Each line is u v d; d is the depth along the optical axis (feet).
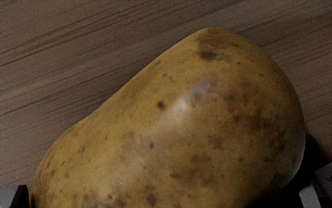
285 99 0.613
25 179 0.813
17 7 0.730
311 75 0.807
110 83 0.778
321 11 0.777
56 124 0.790
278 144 0.595
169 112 0.580
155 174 0.579
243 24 0.771
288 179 0.618
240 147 0.575
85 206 0.592
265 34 0.779
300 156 0.629
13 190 0.646
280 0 0.765
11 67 0.755
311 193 0.633
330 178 0.776
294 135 0.613
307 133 0.838
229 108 0.577
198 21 0.762
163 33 0.763
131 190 0.582
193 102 0.577
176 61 0.615
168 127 0.576
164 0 0.748
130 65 0.773
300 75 0.805
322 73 0.808
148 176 0.580
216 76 0.588
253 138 0.580
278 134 0.595
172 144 0.574
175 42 0.769
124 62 0.770
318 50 0.796
